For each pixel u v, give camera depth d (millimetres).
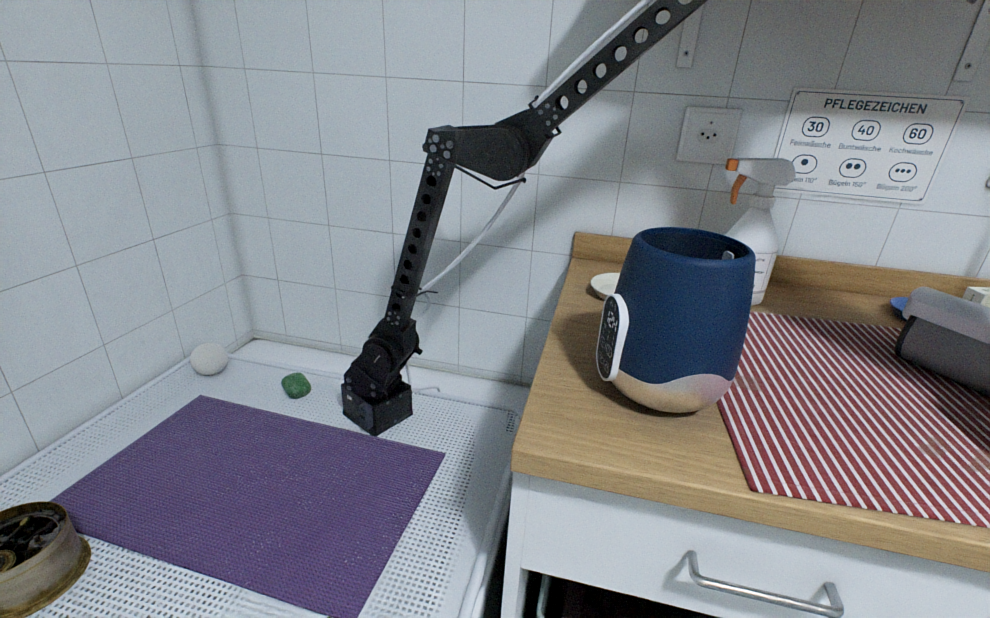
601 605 1089
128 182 879
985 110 735
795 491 435
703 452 478
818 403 559
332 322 1189
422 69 899
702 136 830
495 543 749
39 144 736
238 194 1102
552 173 921
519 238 990
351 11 886
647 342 477
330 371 1152
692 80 807
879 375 621
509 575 585
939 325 607
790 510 426
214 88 1010
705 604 531
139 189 902
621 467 455
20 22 691
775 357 649
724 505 440
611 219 931
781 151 816
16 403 757
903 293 853
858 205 825
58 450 807
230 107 1019
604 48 555
